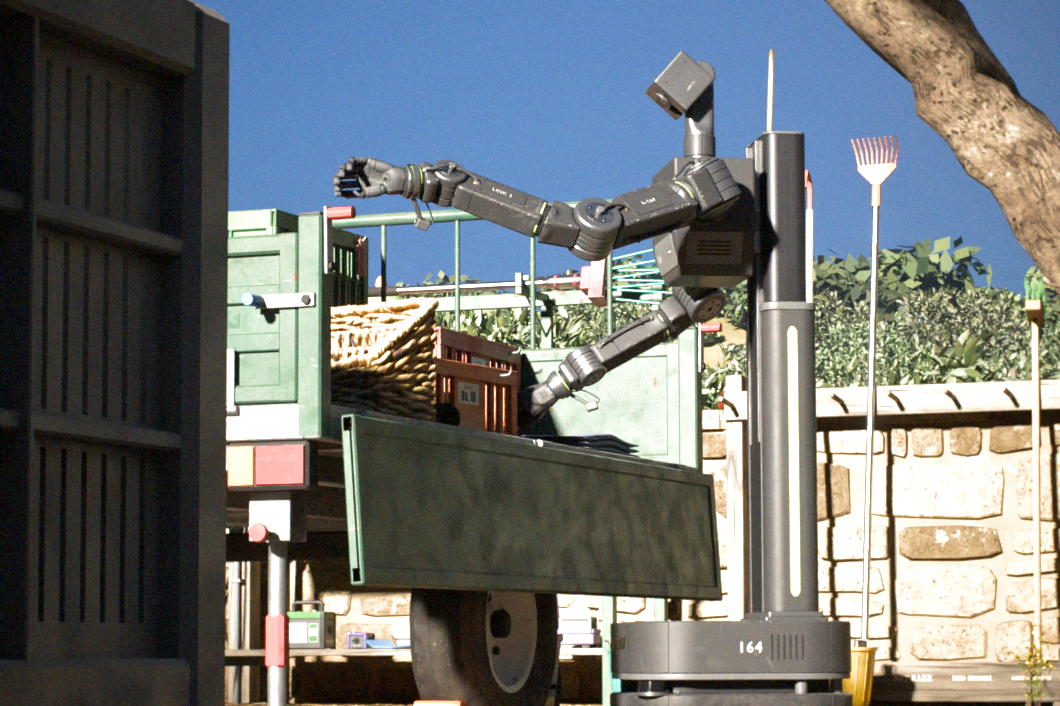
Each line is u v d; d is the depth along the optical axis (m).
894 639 10.284
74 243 2.433
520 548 5.799
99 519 2.453
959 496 10.222
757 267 5.957
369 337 5.801
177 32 2.548
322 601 11.107
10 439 2.304
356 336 5.813
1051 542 10.086
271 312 5.188
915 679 9.875
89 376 2.447
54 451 2.389
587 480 6.183
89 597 2.433
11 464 2.301
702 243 5.872
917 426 10.321
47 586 2.371
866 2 9.315
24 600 2.286
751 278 6.044
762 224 5.948
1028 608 10.097
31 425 2.301
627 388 7.072
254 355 5.193
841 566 10.381
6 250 2.321
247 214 6.856
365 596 11.061
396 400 5.672
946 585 10.213
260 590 11.213
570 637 10.168
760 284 5.954
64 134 2.424
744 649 5.701
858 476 10.387
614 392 7.084
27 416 2.300
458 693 5.783
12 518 2.297
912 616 10.268
